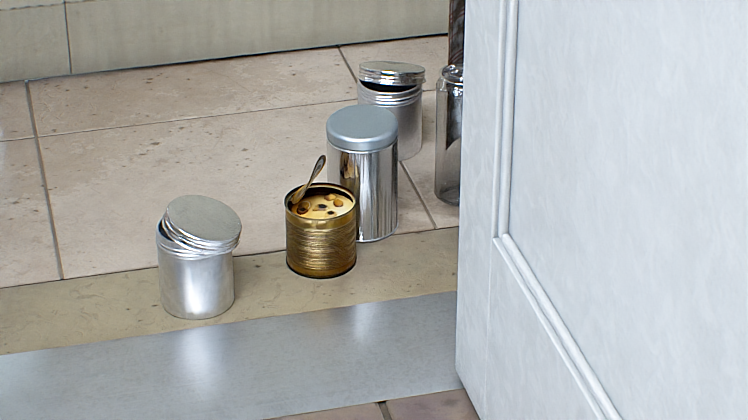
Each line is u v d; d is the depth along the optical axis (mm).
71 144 2301
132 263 2052
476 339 1749
